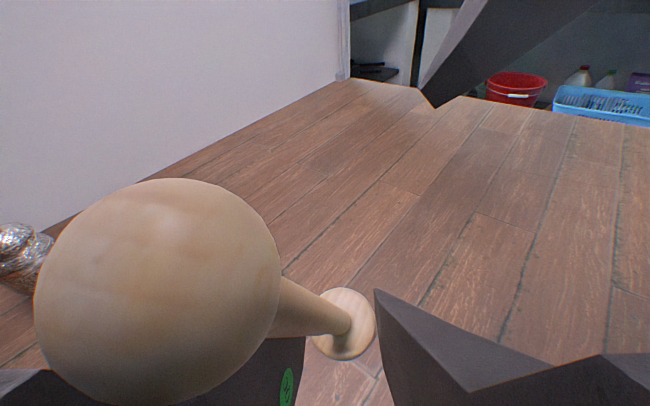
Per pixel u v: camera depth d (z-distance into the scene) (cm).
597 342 23.1
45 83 33.8
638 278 27.0
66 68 34.7
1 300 30.5
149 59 41.1
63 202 39.2
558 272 28.1
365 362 23.3
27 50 31.8
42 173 36.4
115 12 36.4
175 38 42.7
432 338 5.1
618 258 28.8
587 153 42.5
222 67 49.9
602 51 178.8
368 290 28.1
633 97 156.5
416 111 57.6
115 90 39.3
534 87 173.9
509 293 26.8
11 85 31.8
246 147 51.6
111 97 39.2
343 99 65.0
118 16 36.8
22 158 34.5
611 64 179.3
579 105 185.5
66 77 35.0
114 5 36.1
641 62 171.1
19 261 25.7
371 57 182.1
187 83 46.3
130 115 41.7
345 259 31.2
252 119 58.8
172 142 47.8
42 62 33.0
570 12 8.8
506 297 26.5
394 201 37.7
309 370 23.1
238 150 51.0
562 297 26.1
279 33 56.5
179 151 49.2
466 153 44.9
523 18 8.3
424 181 40.4
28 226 26.9
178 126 47.6
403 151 46.7
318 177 43.0
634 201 34.5
